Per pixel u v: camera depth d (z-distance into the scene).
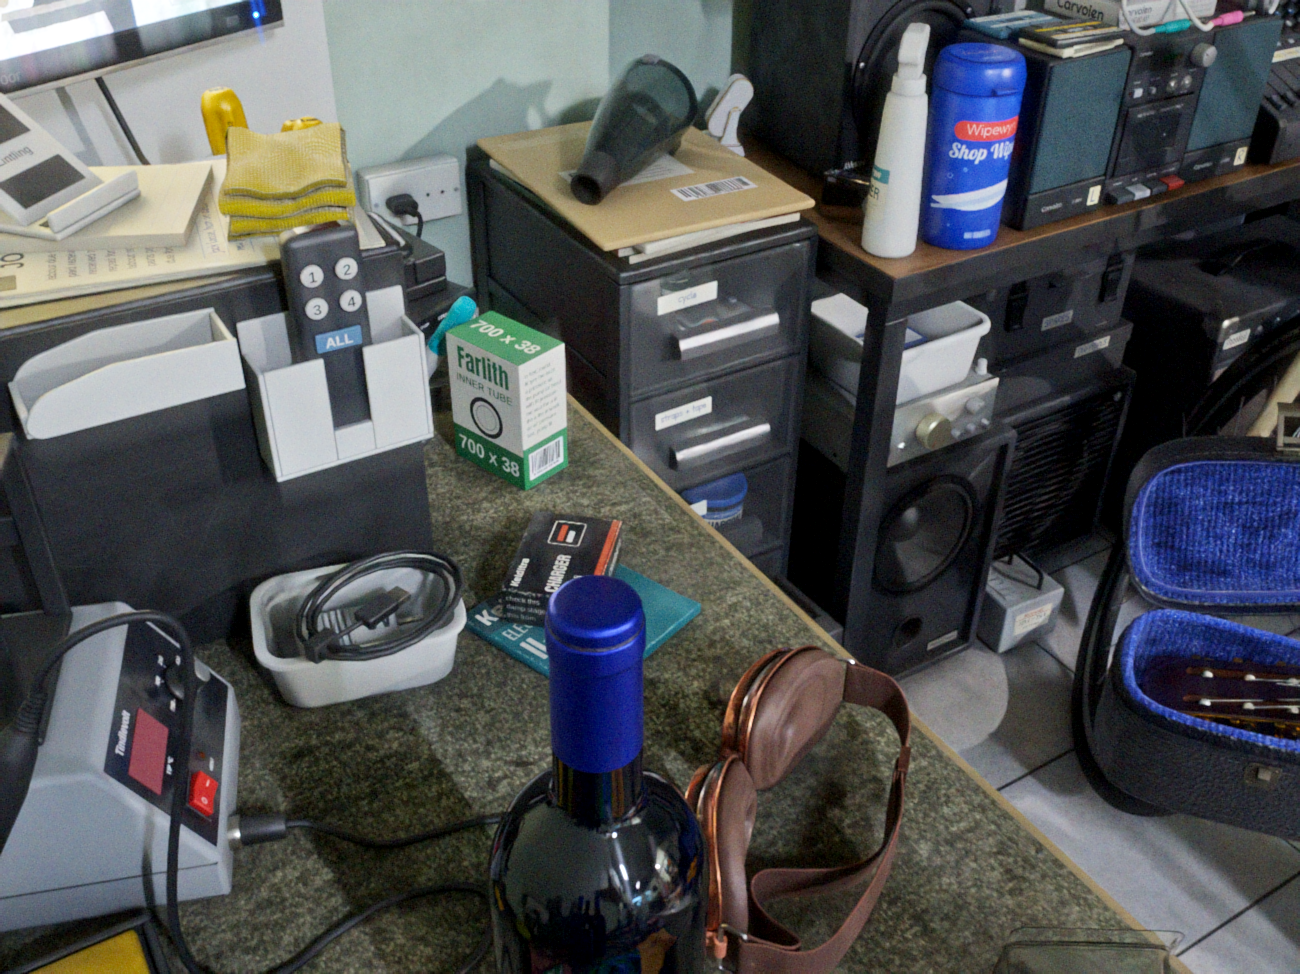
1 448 0.580
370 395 0.724
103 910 0.618
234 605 0.784
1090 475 2.109
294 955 0.614
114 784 0.579
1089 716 1.805
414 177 1.537
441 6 1.487
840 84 1.494
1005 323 1.822
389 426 0.741
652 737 0.735
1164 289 1.998
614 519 0.907
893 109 1.331
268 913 0.633
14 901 0.602
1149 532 1.216
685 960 0.427
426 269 1.074
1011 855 0.669
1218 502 1.187
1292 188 1.729
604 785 0.392
